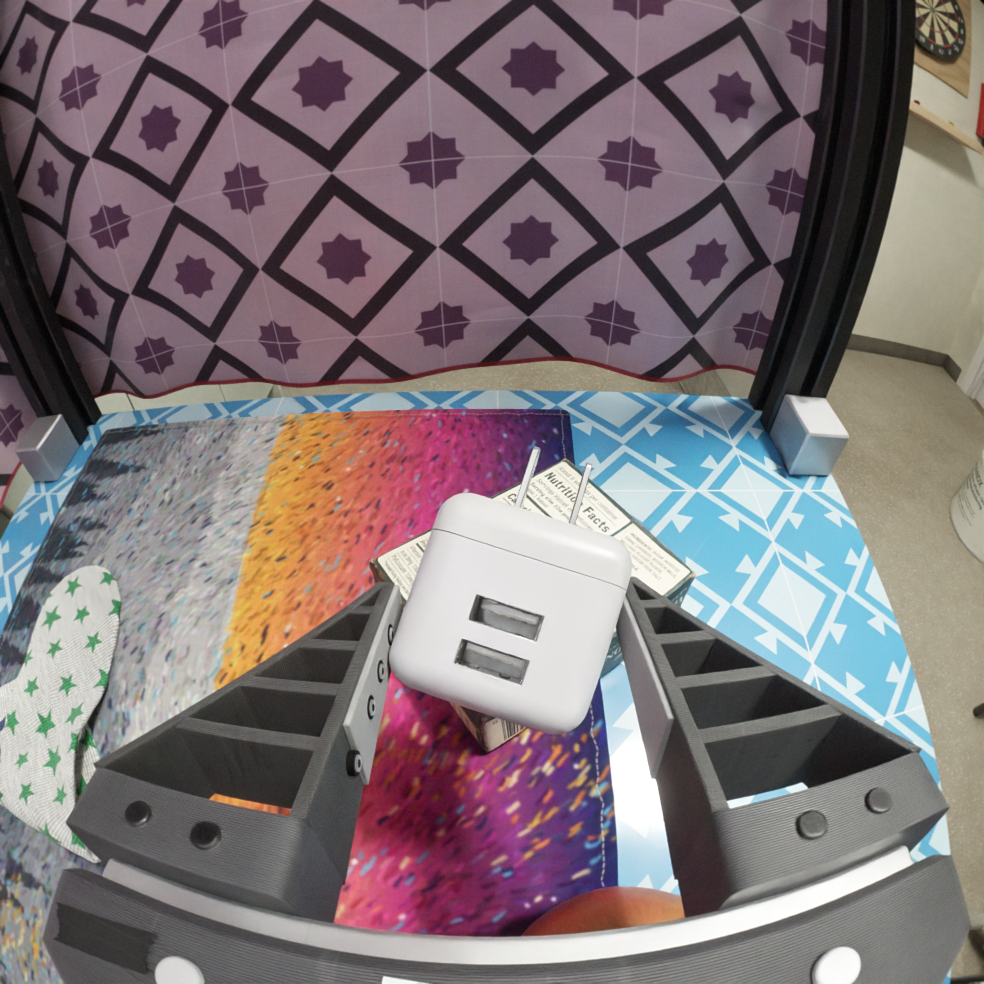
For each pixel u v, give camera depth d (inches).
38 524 10.89
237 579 9.85
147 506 11.25
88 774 6.55
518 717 3.59
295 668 3.53
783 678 2.87
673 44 7.43
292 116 8.70
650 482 11.54
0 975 2.54
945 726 30.66
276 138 9.03
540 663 3.62
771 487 11.38
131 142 8.60
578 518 9.09
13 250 8.70
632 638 3.72
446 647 3.69
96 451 12.81
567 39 8.00
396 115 8.98
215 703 2.89
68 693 7.50
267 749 2.60
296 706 3.12
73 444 12.72
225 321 13.01
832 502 11.00
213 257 11.50
